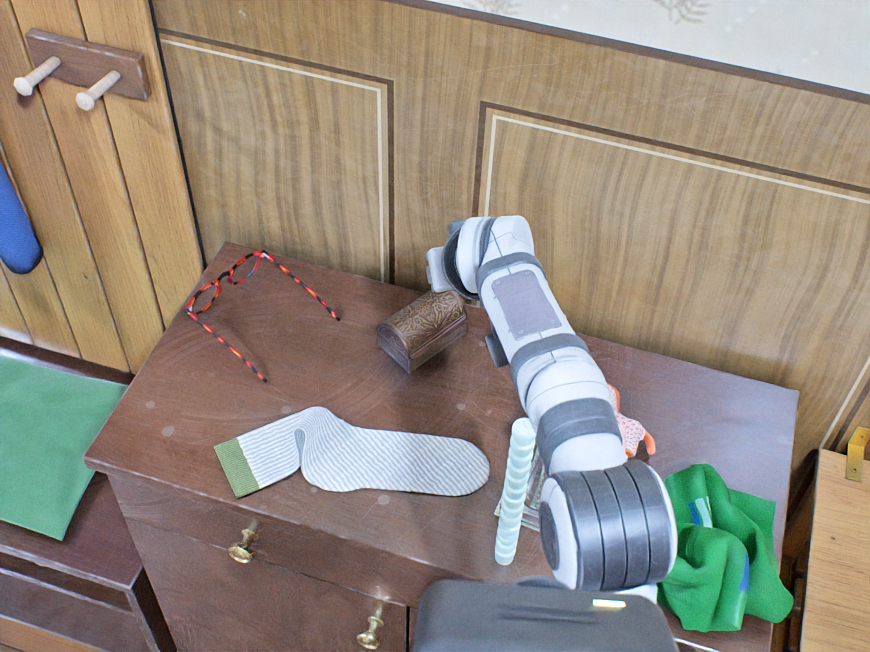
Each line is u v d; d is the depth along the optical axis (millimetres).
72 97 1311
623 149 1125
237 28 1166
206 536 1272
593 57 1052
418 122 1186
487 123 1156
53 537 1571
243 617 1433
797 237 1140
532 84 1099
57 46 1230
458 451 1207
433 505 1165
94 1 1182
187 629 1538
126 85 1242
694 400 1275
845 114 1012
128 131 1325
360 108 1197
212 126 1293
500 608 399
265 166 1317
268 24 1149
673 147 1103
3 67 1309
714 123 1065
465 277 810
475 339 1325
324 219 1356
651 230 1197
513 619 390
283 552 1237
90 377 1790
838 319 1209
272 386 1264
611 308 1313
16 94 1339
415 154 1223
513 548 1092
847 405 1311
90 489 1646
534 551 1132
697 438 1238
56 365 1804
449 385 1276
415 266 1369
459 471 1190
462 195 1249
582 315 1339
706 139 1083
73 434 1669
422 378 1281
